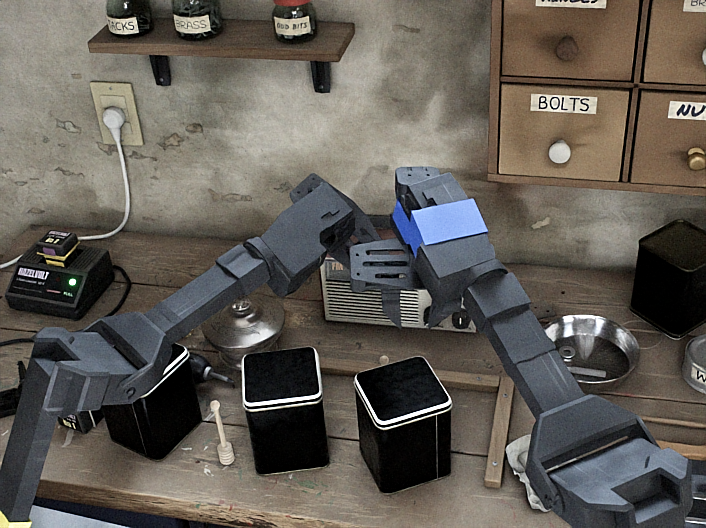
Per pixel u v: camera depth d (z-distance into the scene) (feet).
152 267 5.545
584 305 5.053
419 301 4.825
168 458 4.351
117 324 3.194
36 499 4.500
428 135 5.056
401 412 3.887
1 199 5.978
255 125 5.250
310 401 4.001
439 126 5.010
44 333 3.046
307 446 4.157
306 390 4.021
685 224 4.848
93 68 5.252
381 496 4.108
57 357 3.035
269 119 5.207
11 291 5.222
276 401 3.984
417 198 2.894
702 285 4.659
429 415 3.906
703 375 4.434
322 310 5.142
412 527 3.968
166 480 4.246
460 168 5.134
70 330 5.126
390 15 4.699
